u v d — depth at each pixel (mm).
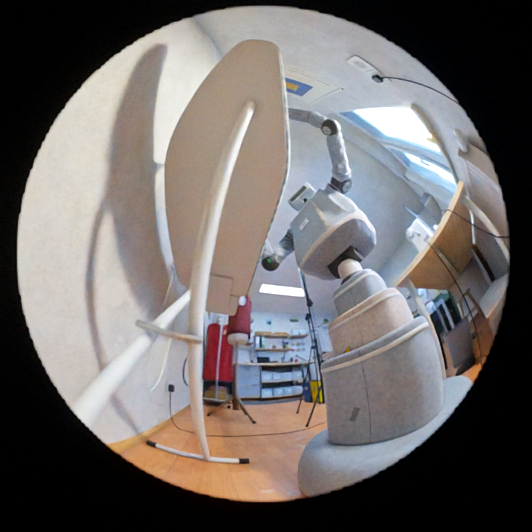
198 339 184
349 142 1489
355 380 222
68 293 104
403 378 133
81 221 138
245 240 557
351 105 548
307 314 1967
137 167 278
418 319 190
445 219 318
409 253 2389
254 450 274
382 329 262
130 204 302
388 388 146
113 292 268
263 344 3359
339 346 347
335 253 578
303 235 746
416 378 109
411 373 126
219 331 2206
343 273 541
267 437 437
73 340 85
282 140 333
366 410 147
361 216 509
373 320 295
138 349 131
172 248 571
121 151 190
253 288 3552
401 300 285
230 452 236
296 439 374
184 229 513
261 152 356
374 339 267
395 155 1167
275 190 434
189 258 611
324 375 309
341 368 272
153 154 326
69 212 98
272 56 148
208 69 287
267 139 331
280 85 221
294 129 1449
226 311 935
